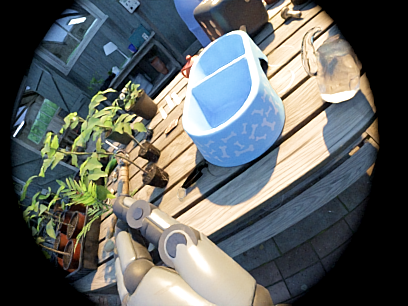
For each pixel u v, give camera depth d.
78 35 4.735
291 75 0.295
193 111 0.337
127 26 2.337
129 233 0.106
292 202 0.651
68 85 2.378
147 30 2.270
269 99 0.240
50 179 3.157
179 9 1.009
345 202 0.693
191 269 0.070
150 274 0.073
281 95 0.290
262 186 0.237
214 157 0.286
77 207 0.576
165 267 0.078
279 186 0.221
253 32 0.418
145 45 2.062
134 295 0.068
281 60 0.330
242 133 0.235
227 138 0.240
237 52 0.395
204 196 0.305
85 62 2.487
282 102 0.282
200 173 0.316
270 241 0.840
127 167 0.546
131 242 0.097
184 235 0.084
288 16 0.386
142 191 0.434
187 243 0.081
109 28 2.287
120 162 0.540
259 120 0.233
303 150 0.221
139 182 0.465
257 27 0.413
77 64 2.465
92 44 2.348
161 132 0.524
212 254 0.076
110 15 2.177
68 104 2.713
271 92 0.254
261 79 0.242
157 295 0.063
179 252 0.078
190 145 0.400
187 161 0.373
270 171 0.239
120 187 0.465
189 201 0.313
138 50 2.154
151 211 0.101
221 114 0.365
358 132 0.182
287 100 0.277
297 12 0.342
